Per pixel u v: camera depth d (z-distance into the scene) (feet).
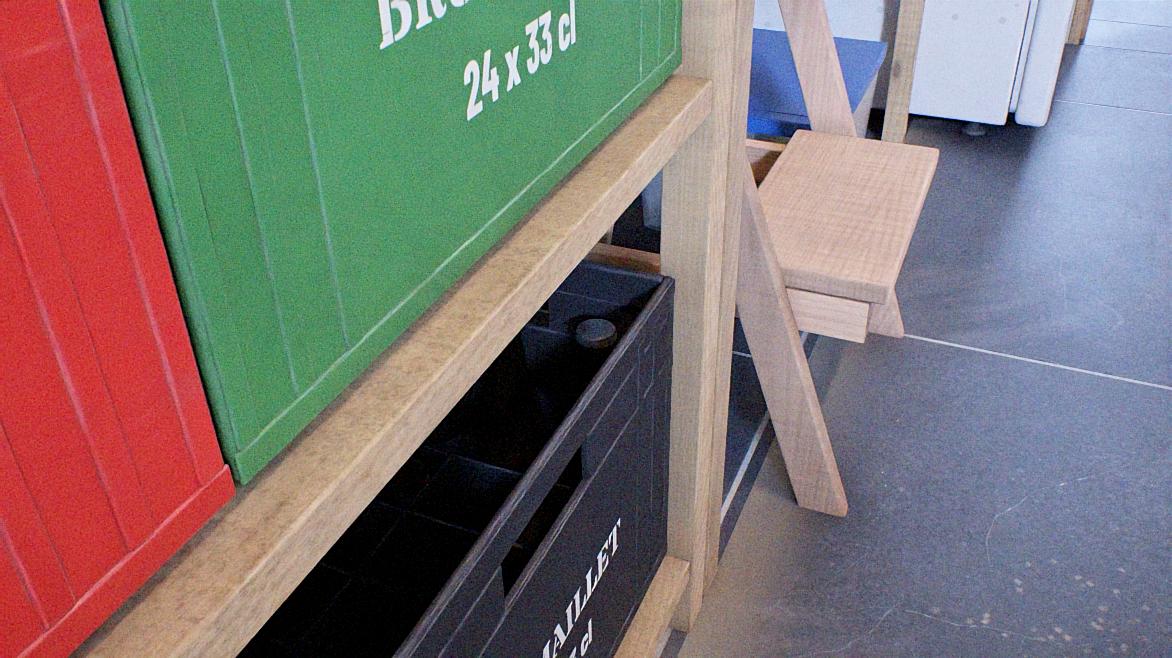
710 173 2.177
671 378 2.463
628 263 3.254
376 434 1.144
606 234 4.513
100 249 0.811
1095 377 3.929
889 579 3.106
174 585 0.962
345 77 1.059
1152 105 6.214
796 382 3.137
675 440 2.597
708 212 2.226
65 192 0.769
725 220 2.389
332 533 1.091
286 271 1.028
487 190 1.402
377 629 2.316
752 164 3.985
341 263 1.113
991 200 5.196
